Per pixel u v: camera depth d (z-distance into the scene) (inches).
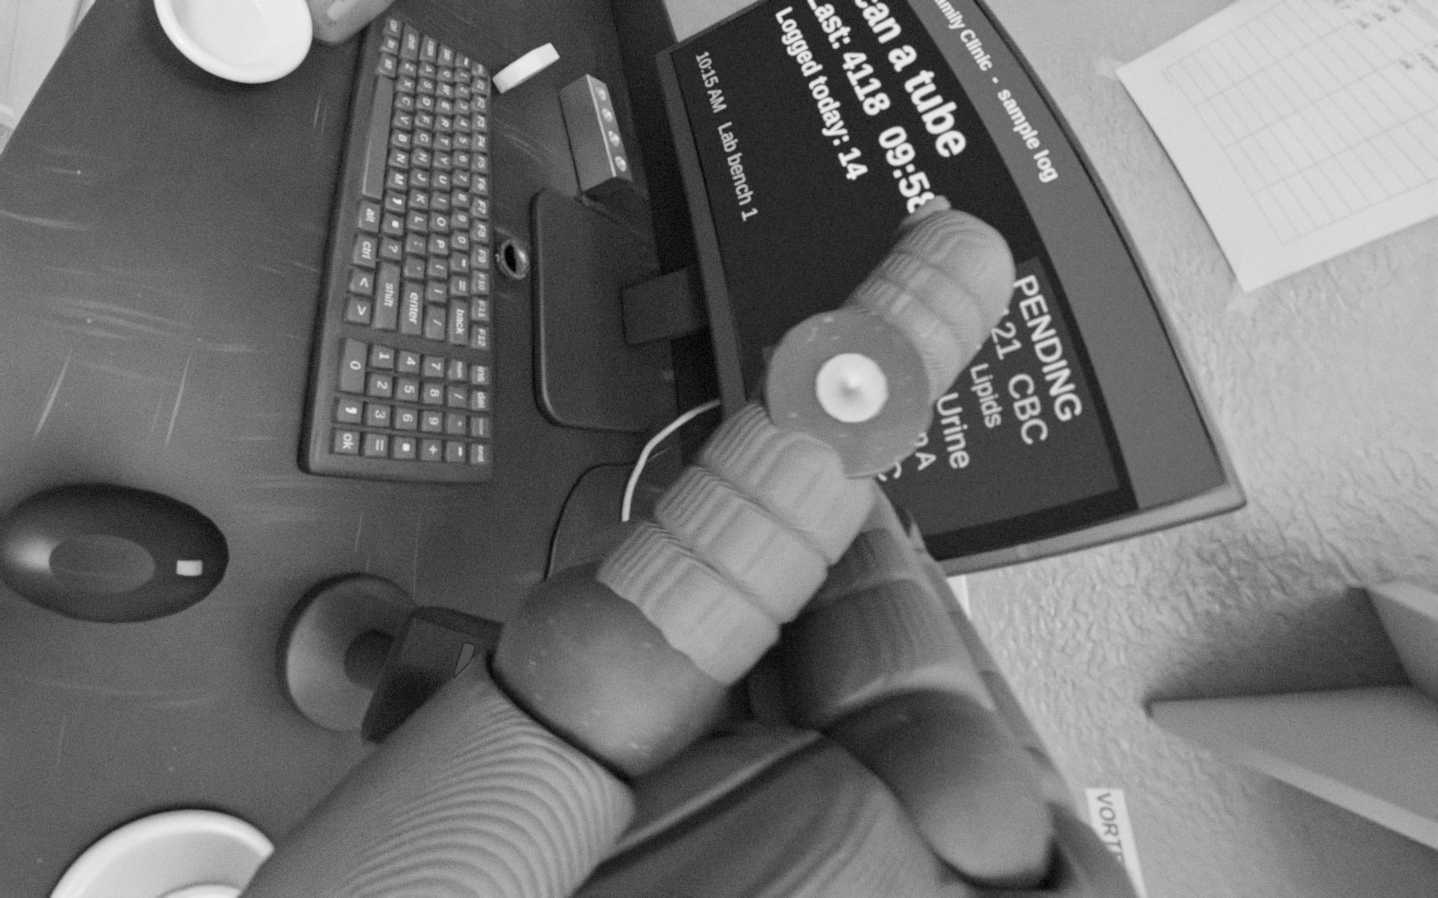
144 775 5.04
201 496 8.78
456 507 12.09
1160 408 5.46
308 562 9.27
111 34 12.27
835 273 12.91
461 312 14.28
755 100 17.54
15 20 26.01
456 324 13.98
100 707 5.43
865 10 15.70
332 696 7.35
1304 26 6.56
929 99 12.90
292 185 13.89
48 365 8.22
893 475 9.21
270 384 10.94
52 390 8.05
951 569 7.11
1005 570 8.78
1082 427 6.58
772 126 16.60
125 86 11.96
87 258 9.68
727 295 15.06
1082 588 6.88
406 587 10.15
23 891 2.84
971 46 12.42
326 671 7.59
